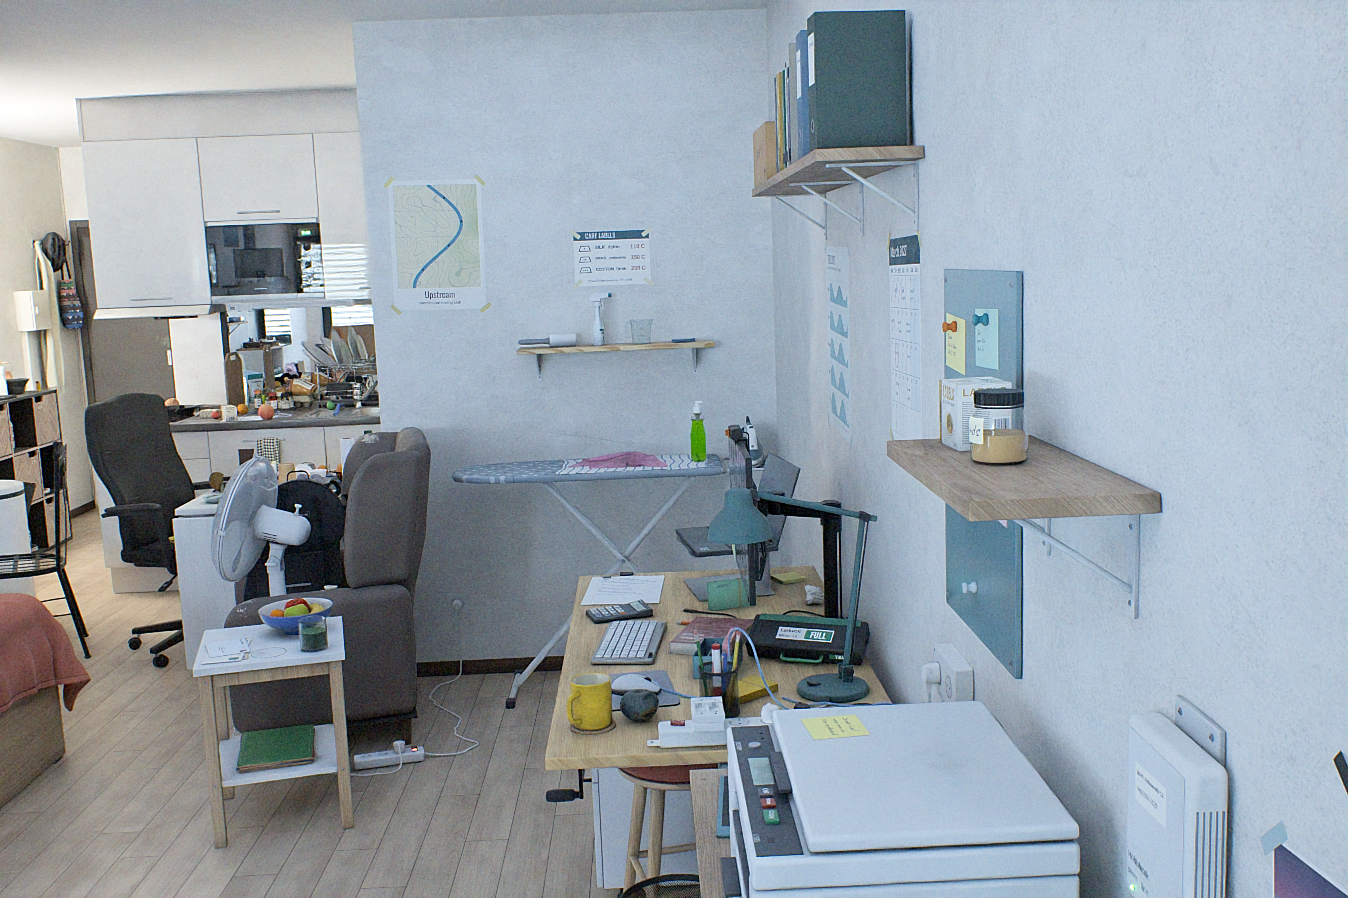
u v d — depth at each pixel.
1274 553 1.078
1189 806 1.165
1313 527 1.013
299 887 3.483
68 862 3.684
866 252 2.955
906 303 2.525
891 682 2.864
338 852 3.684
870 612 3.104
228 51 5.413
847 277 3.236
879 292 2.815
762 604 3.389
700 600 3.438
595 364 5.087
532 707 4.828
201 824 3.906
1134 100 1.339
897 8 2.503
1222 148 1.143
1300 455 1.028
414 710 4.527
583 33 4.903
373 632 4.370
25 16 4.547
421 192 4.968
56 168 9.015
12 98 6.553
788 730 1.697
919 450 1.637
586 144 4.963
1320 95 0.976
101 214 6.710
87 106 6.641
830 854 1.390
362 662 4.372
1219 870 1.170
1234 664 1.161
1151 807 1.249
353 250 6.778
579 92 4.934
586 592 3.568
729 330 5.084
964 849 1.392
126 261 6.749
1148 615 1.359
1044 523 1.685
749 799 1.536
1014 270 1.793
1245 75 1.094
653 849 2.953
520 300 5.041
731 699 2.582
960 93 2.049
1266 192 1.066
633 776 2.944
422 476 4.439
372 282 5.013
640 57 4.922
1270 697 1.096
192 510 5.099
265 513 4.405
